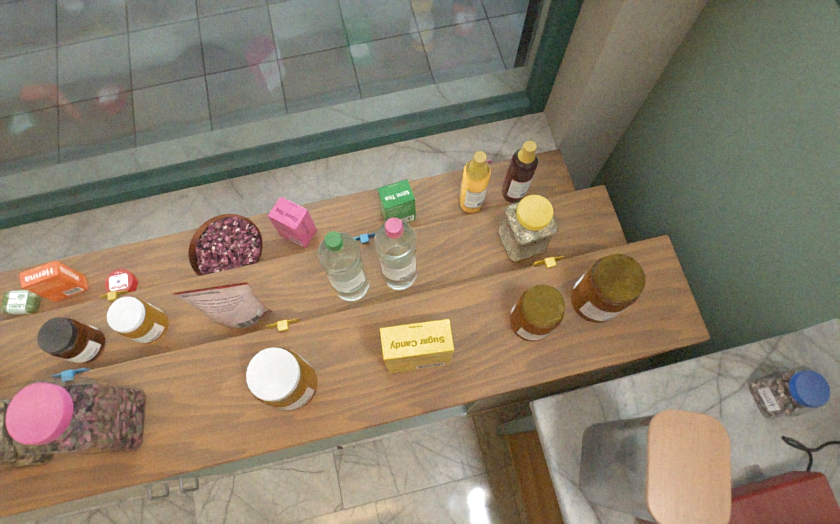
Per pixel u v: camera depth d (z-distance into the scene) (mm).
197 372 1003
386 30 2317
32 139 2147
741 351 1057
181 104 2198
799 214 1019
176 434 968
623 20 1126
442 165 1591
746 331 1253
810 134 952
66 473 946
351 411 982
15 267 1489
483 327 1031
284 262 1263
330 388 995
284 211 1358
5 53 2283
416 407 984
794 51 945
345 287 1123
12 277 1438
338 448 1778
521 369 1006
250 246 1403
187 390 993
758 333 1213
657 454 691
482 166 1288
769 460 991
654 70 1333
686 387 1034
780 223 1072
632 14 1115
